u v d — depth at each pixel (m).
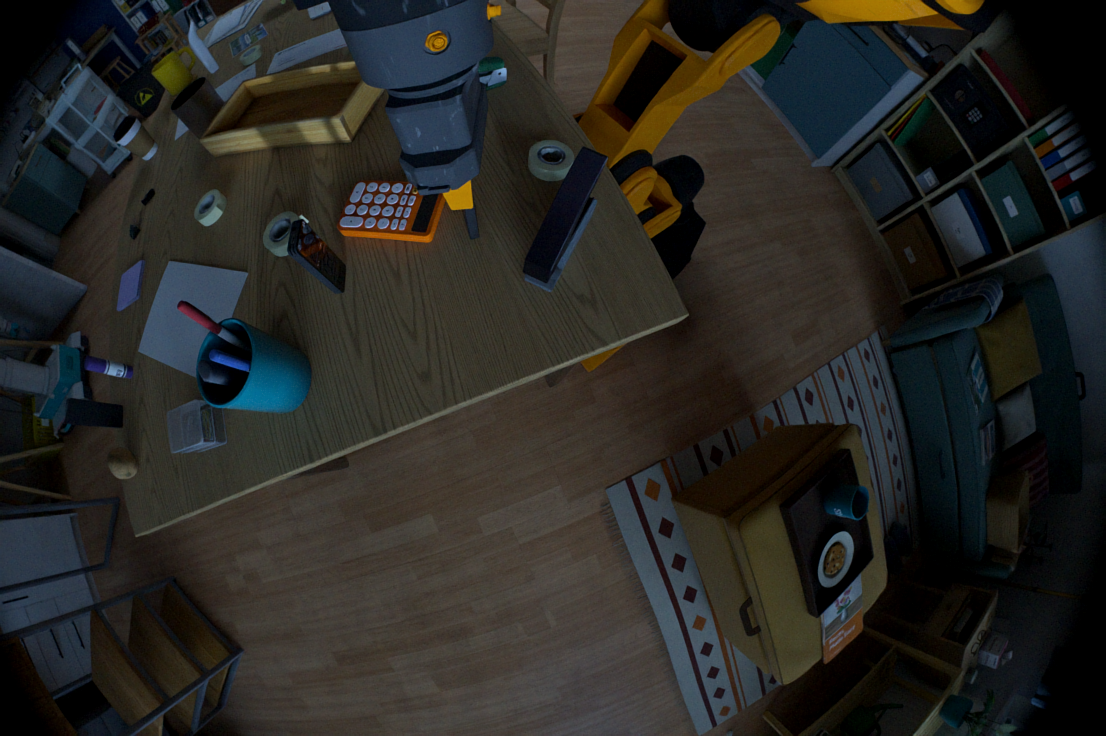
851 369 1.180
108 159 0.989
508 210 0.370
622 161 0.496
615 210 0.379
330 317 0.341
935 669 0.572
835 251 1.277
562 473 1.057
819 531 0.633
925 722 0.364
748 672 0.965
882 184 1.130
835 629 0.588
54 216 0.860
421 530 1.005
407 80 0.141
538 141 0.389
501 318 0.351
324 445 0.321
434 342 0.343
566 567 1.013
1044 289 0.447
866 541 0.622
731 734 0.902
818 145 1.238
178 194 0.355
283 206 0.358
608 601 1.002
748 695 0.946
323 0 0.095
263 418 0.320
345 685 0.886
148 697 0.386
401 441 1.041
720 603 0.869
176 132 0.376
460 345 0.345
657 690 0.951
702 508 0.807
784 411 1.127
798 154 1.368
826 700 0.940
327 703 0.861
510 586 0.994
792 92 1.188
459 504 1.025
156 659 0.584
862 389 1.171
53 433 0.819
